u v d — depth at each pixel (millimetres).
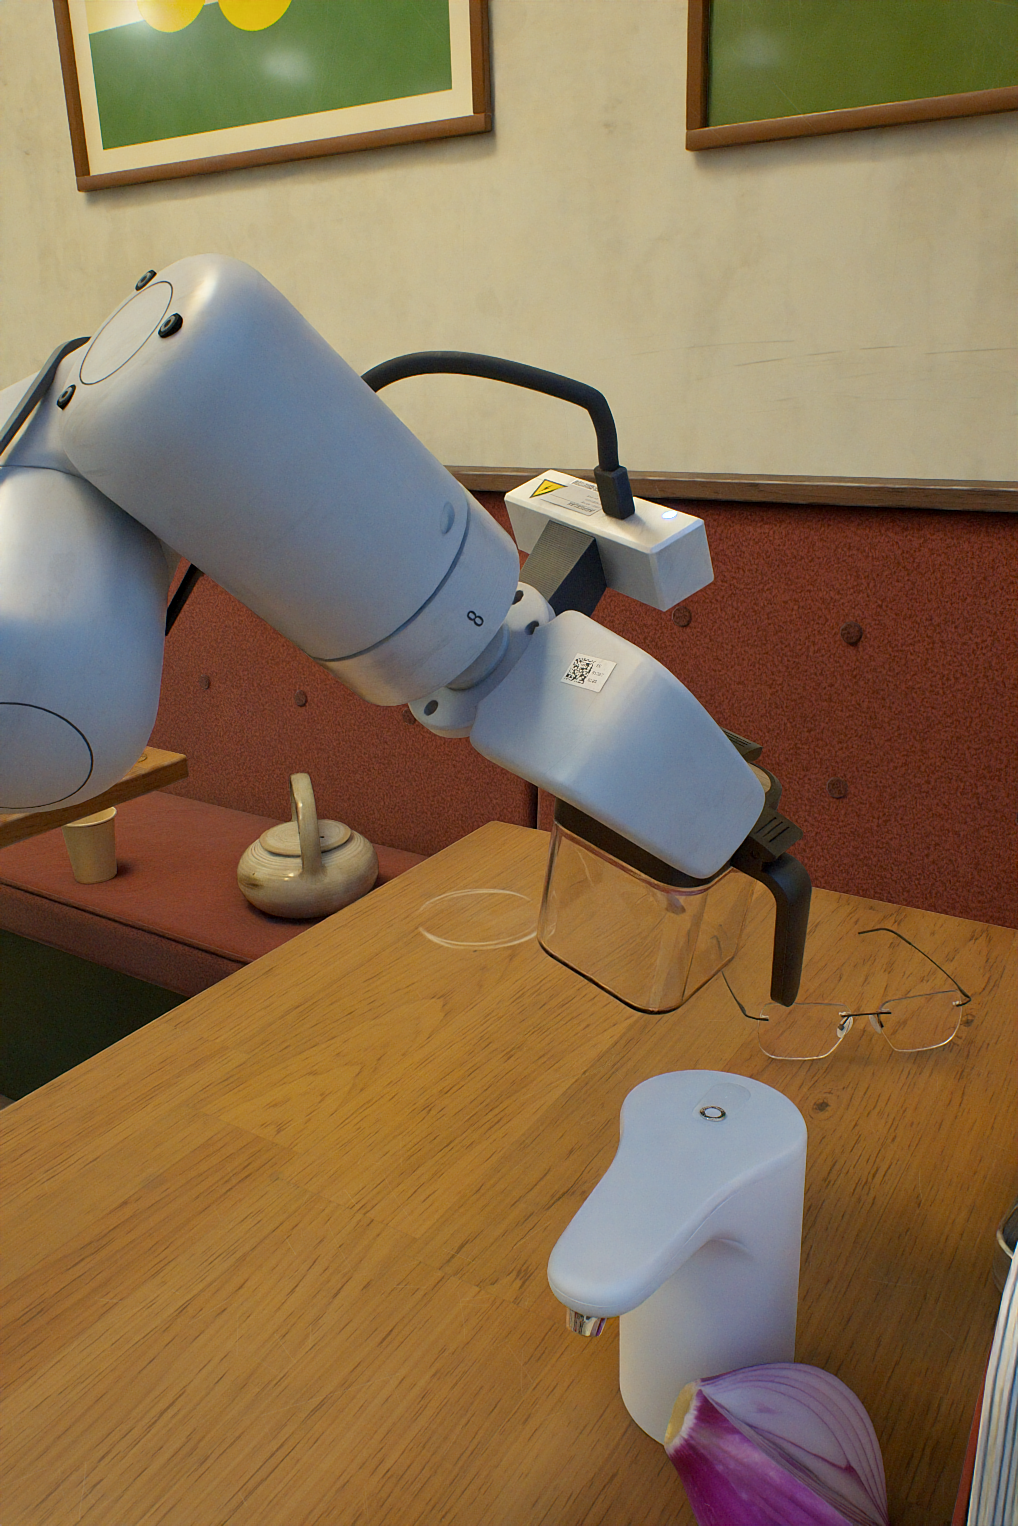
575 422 1539
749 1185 403
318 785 1836
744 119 1316
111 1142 639
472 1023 743
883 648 1322
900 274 1278
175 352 299
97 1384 487
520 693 387
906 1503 427
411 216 1584
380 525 343
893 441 1331
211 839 1830
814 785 1399
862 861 1385
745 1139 421
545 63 1425
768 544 1370
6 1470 450
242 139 1692
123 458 309
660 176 1389
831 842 1401
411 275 1610
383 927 873
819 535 1336
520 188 1488
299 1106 665
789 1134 425
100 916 1604
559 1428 461
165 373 299
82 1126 653
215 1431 464
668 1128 427
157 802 1993
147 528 359
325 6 1559
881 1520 396
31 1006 1855
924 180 1240
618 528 413
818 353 1348
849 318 1319
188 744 1979
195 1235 569
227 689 1902
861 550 1314
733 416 1423
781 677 1394
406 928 871
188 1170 615
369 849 1600
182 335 300
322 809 1842
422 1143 631
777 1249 422
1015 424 1259
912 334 1289
